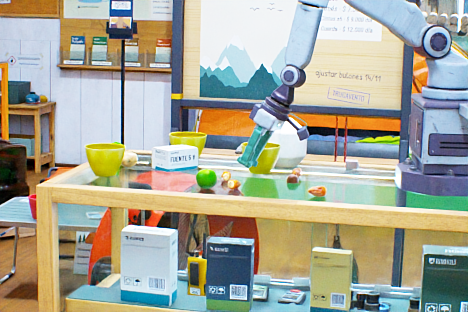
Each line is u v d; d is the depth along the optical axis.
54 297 2.323
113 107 7.335
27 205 4.509
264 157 2.451
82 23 7.265
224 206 2.190
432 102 2.242
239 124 6.423
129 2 6.488
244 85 4.088
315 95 4.032
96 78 7.328
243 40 4.059
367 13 2.231
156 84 7.237
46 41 7.366
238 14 4.046
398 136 6.617
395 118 3.978
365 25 3.944
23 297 4.348
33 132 7.504
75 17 7.268
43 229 2.293
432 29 2.258
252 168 2.475
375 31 3.940
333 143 6.279
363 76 3.978
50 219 2.285
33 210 4.227
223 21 4.064
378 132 6.865
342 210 2.136
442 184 2.257
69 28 7.292
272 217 2.171
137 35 7.190
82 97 7.375
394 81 3.955
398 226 2.115
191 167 2.518
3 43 7.443
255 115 2.250
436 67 2.286
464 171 2.269
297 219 2.160
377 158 6.213
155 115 7.276
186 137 2.584
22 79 7.455
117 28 6.502
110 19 6.523
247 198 2.198
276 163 2.577
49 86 7.417
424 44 2.261
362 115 4.004
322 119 6.857
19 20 7.386
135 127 7.323
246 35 4.053
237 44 4.067
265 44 4.042
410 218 2.107
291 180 2.372
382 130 6.839
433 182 2.259
